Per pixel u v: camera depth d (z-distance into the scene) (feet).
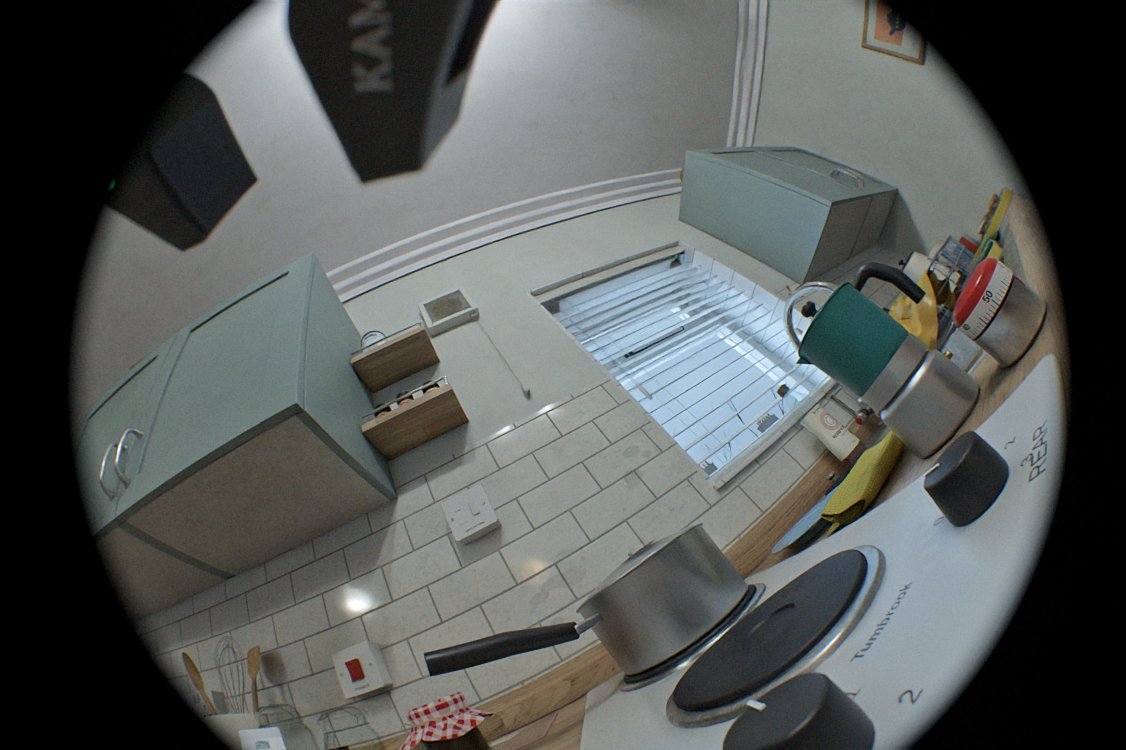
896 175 3.491
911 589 0.263
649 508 1.996
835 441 1.867
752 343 3.848
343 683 1.232
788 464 2.084
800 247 3.239
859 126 3.559
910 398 0.641
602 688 1.111
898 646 0.198
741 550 1.714
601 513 2.000
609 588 0.972
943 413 0.566
